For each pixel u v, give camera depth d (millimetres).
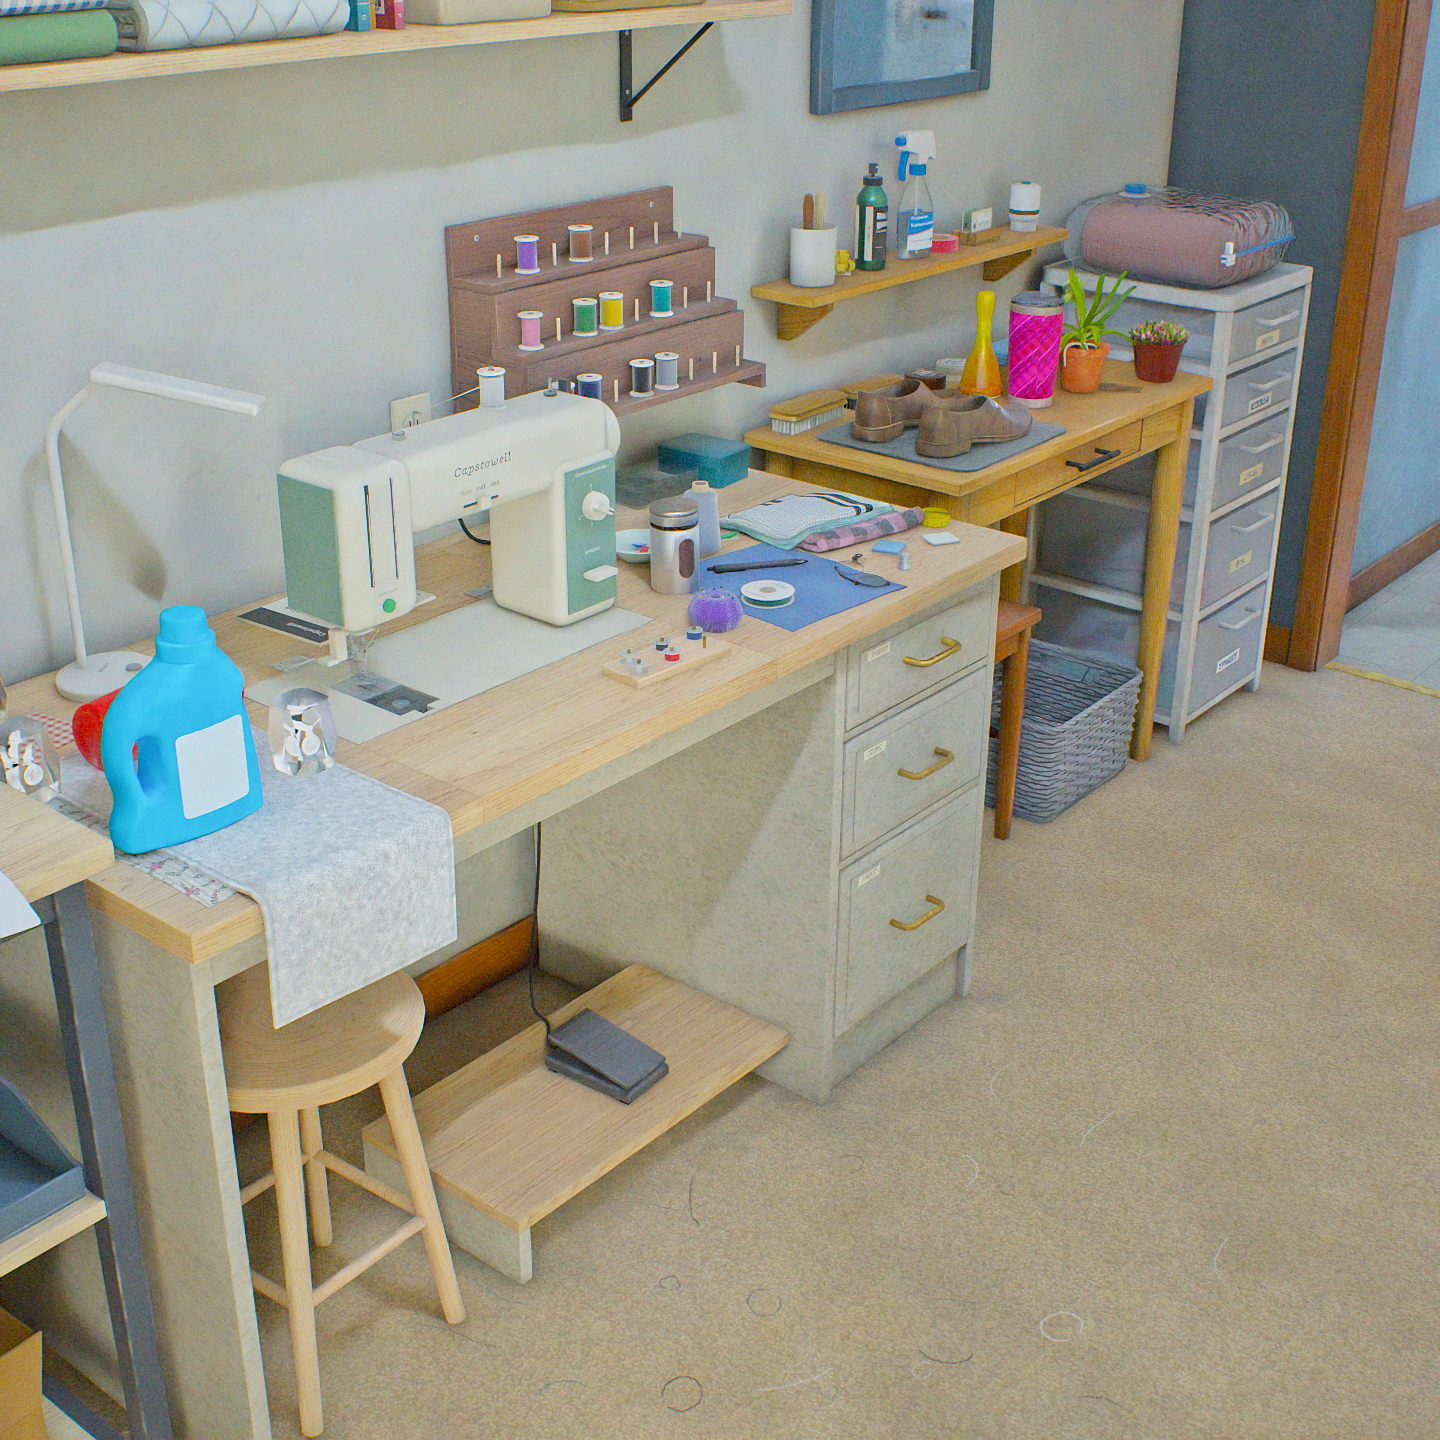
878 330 3329
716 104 2841
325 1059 2013
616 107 2681
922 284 3396
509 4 2214
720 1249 2429
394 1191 2267
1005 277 3606
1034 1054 2826
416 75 2390
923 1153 2610
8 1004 2010
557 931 2970
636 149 2735
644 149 2748
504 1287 2361
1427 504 4739
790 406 3082
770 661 2253
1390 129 3668
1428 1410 2175
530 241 2519
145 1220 1962
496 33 2185
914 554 2592
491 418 2213
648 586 2473
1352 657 4221
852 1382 2217
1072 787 3540
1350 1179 2560
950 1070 2788
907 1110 2699
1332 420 3920
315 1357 2107
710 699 2181
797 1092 2732
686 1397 2194
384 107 2365
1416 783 3653
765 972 2694
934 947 2833
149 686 1757
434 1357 2249
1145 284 3519
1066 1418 2166
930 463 2923
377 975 1858
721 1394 2199
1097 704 3496
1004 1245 2438
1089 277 3588
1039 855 3384
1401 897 3254
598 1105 2539
